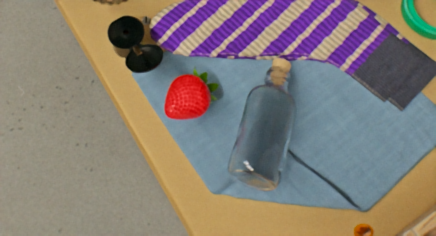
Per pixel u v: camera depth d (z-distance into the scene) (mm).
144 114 484
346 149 467
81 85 1459
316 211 445
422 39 516
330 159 463
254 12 522
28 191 1333
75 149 1379
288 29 513
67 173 1352
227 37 510
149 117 483
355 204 444
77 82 1463
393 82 487
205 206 448
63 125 1408
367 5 534
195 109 453
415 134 473
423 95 488
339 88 493
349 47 504
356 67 494
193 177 458
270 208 446
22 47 1514
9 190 1335
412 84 489
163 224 1294
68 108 1430
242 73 501
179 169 462
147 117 483
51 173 1352
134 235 1283
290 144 470
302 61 506
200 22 517
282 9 523
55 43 1519
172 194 453
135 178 1344
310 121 479
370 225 440
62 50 1508
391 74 490
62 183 1341
